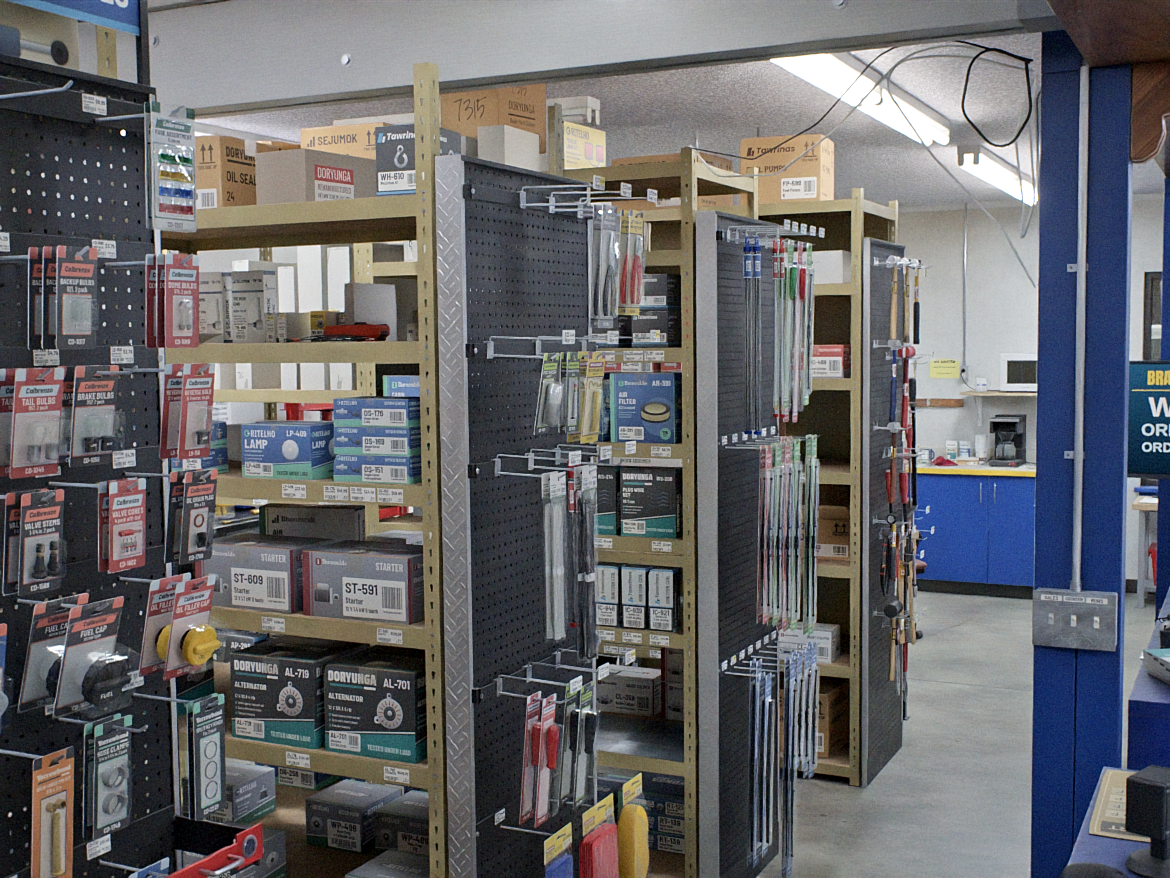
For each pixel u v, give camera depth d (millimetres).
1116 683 2960
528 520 3163
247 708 3235
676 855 4673
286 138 6441
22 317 1860
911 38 2833
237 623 3210
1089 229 2917
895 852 4891
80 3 1951
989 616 8956
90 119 1953
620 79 5068
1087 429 2948
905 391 5708
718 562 4284
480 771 2993
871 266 5475
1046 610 2962
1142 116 2857
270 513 3473
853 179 8405
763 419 4639
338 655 3225
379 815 3574
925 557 9748
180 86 3574
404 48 3267
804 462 6027
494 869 3058
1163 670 3220
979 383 9821
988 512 9544
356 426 3043
